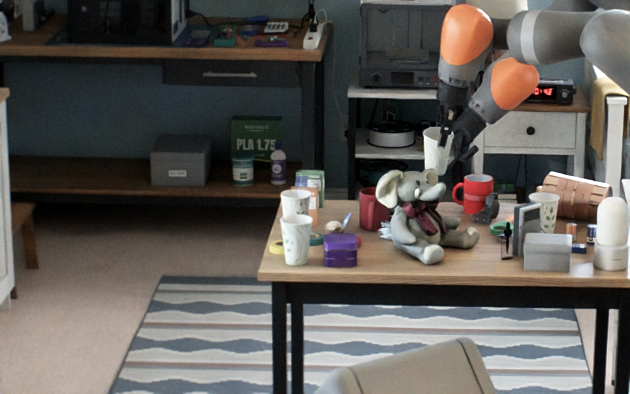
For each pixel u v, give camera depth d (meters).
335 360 5.395
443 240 4.196
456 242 4.184
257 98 6.958
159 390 5.099
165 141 6.677
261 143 6.803
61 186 6.491
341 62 6.933
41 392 5.054
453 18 4.148
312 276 3.983
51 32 6.427
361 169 7.049
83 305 5.812
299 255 4.022
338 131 7.005
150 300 5.889
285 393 4.087
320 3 6.869
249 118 6.800
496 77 4.618
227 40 6.236
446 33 4.164
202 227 6.742
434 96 6.464
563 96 6.427
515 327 5.740
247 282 6.099
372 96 6.455
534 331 5.707
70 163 6.821
